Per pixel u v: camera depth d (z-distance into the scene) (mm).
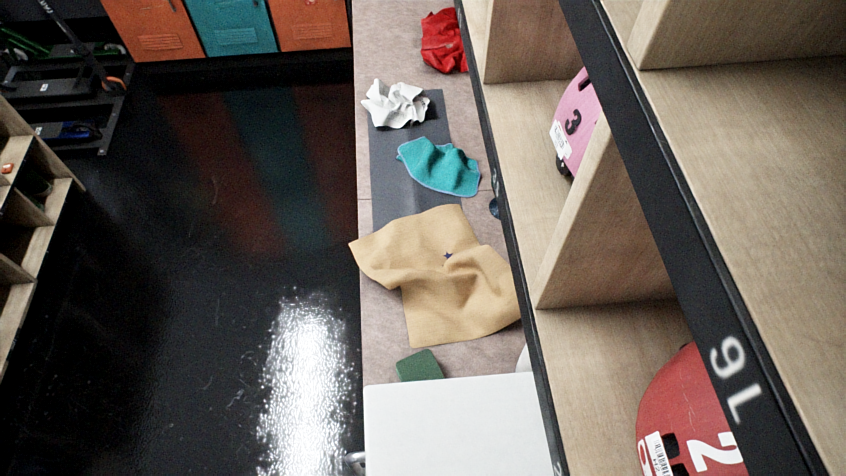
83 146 2411
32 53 2809
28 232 2035
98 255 2086
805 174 196
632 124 226
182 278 2018
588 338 430
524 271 467
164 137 2438
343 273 2013
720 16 209
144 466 1646
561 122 489
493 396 450
